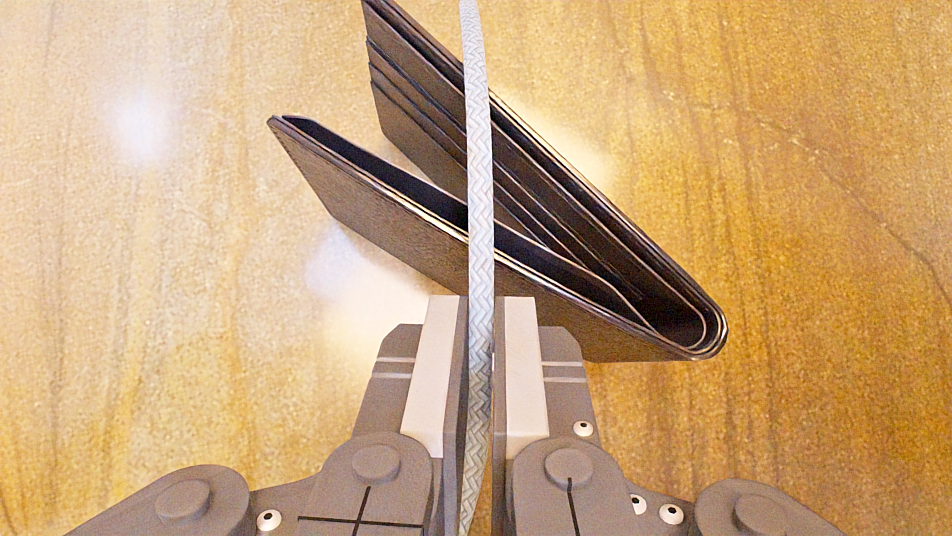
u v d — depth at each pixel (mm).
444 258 151
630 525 57
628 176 215
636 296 146
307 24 215
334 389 195
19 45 206
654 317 152
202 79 209
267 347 196
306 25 215
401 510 59
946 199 223
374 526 57
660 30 225
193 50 210
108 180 201
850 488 202
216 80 209
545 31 222
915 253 218
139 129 204
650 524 63
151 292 196
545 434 70
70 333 192
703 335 128
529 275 122
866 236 218
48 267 194
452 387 78
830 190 220
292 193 204
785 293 212
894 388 209
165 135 205
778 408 205
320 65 213
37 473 184
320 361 196
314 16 216
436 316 94
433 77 137
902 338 212
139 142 203
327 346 197
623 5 226
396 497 60
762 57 227
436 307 97
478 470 104
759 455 202
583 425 76
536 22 222
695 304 129
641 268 132
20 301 192
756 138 221
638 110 219
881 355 211
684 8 228
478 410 103
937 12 236
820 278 214
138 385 191
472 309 97
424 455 65
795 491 201
